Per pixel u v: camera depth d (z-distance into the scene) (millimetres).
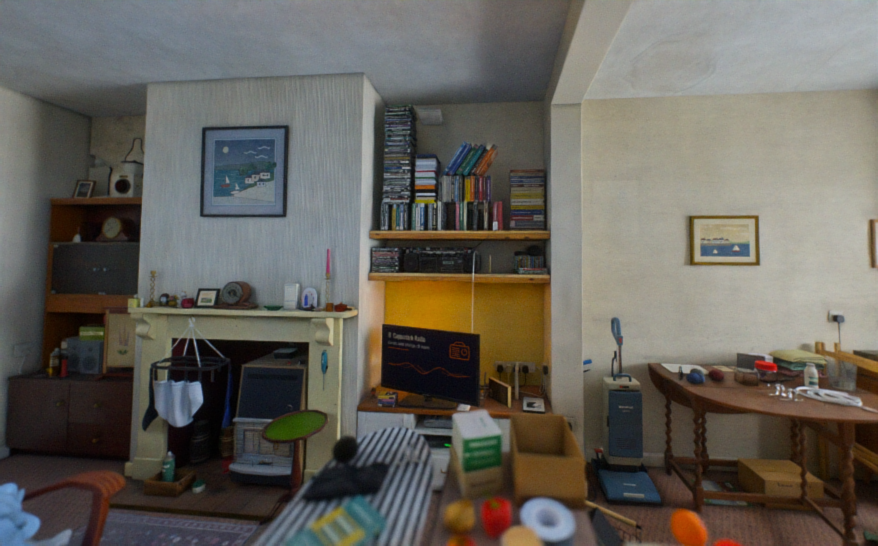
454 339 1979
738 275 2287
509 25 1677
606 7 1302
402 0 1521
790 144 2290
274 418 1996
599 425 2332
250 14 1616
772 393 1756
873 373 2030
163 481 2001
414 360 2092
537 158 2448
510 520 907
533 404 2033
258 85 2168
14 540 1099
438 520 905
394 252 2193
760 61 1959
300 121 2130
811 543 1659
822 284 2236
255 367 2059
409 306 2492
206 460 2274
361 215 2077
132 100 2508
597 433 2331
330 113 2113
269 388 2029
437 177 2311
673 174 2354
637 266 2352
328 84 2123
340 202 2083
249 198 2133
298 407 1994
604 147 2407
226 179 2150
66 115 2646
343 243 2070
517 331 2411
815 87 2243
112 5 1565
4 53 1941
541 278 2078
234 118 2174
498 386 2092
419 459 1090
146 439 2102
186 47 1872
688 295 2312
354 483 936
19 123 2388
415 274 2152
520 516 921
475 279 2116
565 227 2066
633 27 1684
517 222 2272
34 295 2469
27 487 2015
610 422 2039
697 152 2345
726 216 2292
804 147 2281
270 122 2149
